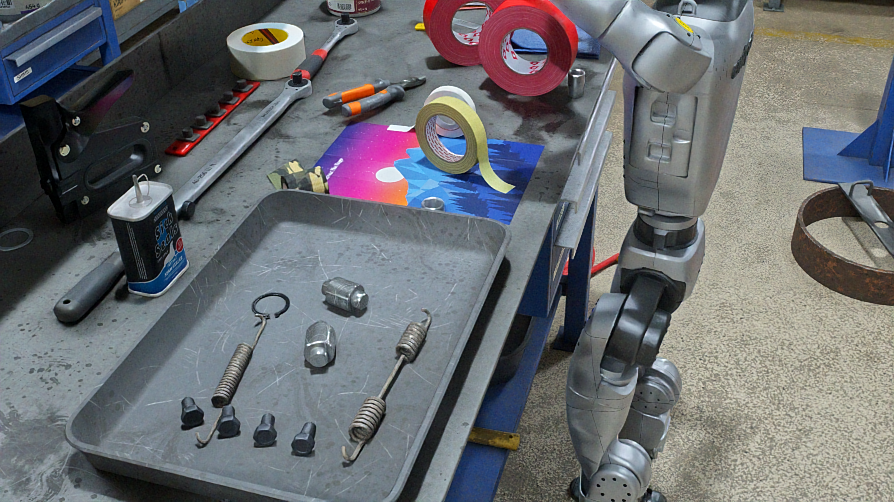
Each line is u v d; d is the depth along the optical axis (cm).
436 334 99.4
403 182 125.6
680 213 128.6
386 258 110.9
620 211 283.8
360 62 158.0
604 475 150.5
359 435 87.3
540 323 211.5
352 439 87.3
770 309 244.3
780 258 262.8
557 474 199.8
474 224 110.3
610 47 108.1
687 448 205.2
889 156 293.0
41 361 97.2
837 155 307.5
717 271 258.2
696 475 198.9
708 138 117.9
